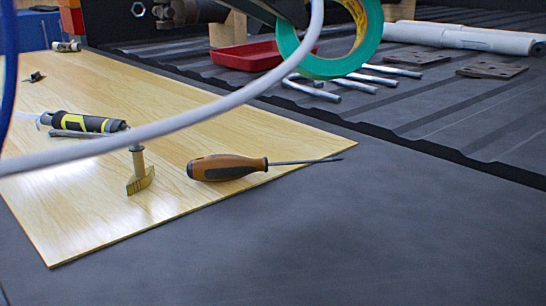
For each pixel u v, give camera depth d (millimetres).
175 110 792
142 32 1630
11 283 368
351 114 782
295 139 652
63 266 388
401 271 375
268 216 460
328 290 355
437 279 365
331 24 1945
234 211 470
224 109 157
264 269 380
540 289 353
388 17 1950
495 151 626
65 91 925
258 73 1065
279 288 358
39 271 382
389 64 1171
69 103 843
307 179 538
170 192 505
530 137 668
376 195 498
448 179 532
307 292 353
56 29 2638
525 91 899
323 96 846
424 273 372
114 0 1533
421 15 2209
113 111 792
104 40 1548
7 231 441
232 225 445
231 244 415
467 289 354
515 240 415
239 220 454
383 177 540
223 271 379
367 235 425
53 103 844
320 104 847
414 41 1396
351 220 451
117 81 999
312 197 496
